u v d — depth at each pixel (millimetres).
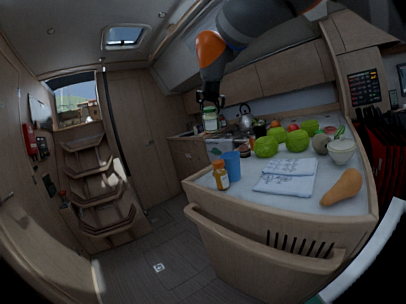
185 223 1290
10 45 343
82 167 1284
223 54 481
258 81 1220
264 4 235
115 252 859
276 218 215
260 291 238
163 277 595
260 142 562
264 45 968
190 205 469
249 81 1298
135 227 1119
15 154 418
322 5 389
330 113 746
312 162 332
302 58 836
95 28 796
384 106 256
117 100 1689
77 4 498
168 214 1514
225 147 1118
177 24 1008
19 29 324
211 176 542
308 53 782
